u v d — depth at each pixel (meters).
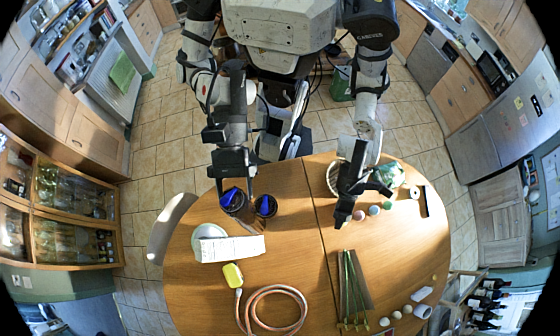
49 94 0.505
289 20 0.293
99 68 1.021
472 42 0.905
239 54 1.784
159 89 1.913
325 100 1.790
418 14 1.309
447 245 0.613
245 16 0.310
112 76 1.126
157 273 1.224
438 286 0.539
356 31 0.304
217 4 0.346
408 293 0.554
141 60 1.687
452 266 1.132
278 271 0.632
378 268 0.616
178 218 0.766
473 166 1.181
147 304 1.098
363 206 0.712
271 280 0.619
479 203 1.209
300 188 0.744
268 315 0.564
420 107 1.797
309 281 0.615
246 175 0.411
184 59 0.483
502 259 0.652
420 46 1.560
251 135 1.660
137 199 1.453
